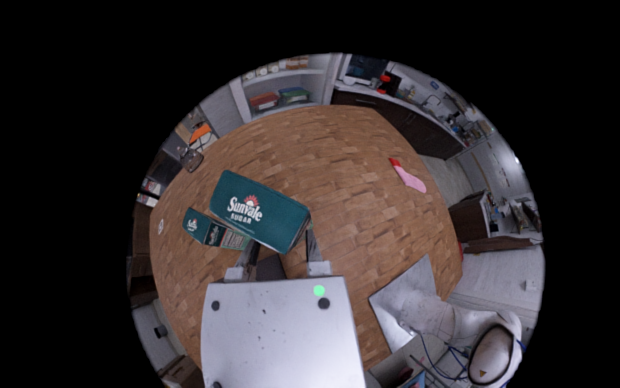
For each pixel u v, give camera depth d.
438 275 0.416
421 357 1.519
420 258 0.381
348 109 0.309
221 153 0.211
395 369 1.380
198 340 0.214
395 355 1.345
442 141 0.829
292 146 0.277
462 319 0.161
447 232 0.432
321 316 0.052
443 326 0.201
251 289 0.053
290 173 0.284
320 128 0.291
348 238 0.325
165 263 0.169
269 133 0.251
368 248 0.338
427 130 0.645
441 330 0.203
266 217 0.070
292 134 0.272
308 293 0.057
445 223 0.428
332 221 0.315
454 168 1.801
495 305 0.254
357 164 0.325
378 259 0.346
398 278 0.353
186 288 0.211
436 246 0.408
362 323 0.343
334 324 0.051
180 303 0.197
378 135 0.344
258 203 0.066
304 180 0.294
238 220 0.066
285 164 0.278
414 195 0.378
